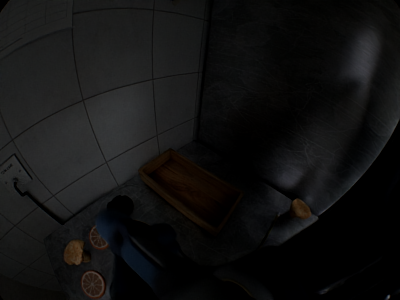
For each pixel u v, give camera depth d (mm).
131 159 452
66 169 270
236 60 373
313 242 54
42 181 214
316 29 184
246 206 428
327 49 195
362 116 202
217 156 593
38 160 193
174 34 319
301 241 62
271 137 425
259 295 61
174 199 369
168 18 272
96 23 162
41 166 204
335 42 170
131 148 430
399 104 97
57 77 165
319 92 266
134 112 374
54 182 247
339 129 265
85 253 229
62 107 206
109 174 402
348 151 264
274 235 354
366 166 230
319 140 320
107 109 303
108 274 227
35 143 176
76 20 124
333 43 175
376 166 56
